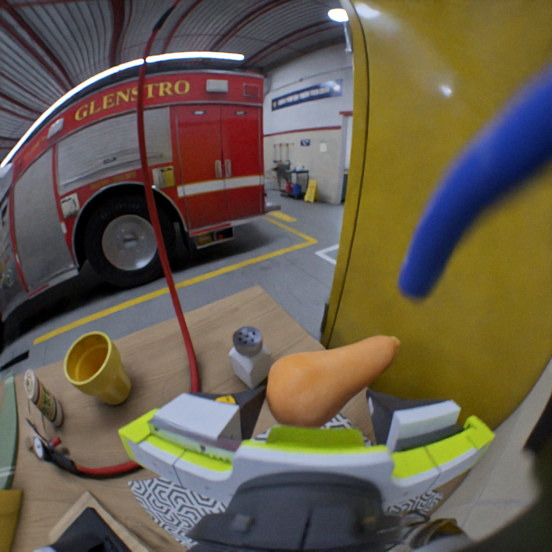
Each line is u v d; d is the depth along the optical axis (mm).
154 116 1280
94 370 227
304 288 1984
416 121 170
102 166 1210
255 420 116
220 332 373
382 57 145
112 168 1276
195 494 132
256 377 267
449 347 221
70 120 689
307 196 5289
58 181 946
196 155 1698
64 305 1578
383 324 324
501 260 137
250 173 2129
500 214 124
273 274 2198
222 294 1895
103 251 1571
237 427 87
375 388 379
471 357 188
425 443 55
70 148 884
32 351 850
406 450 56
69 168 977
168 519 73
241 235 3169
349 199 313
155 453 55
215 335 366
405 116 178
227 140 1794
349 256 357
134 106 1098
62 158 867
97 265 1559
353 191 300
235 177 2052
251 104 1698
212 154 1784
